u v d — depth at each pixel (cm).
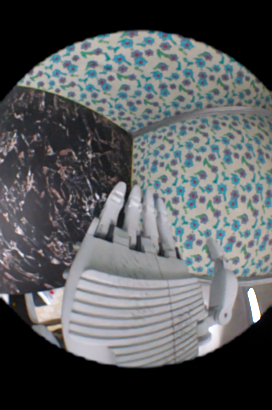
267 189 12.6
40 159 16.9
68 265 22.5
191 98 20.9
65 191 25.2
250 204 18.0
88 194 32.4
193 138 31.8
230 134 20.9
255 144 13.9
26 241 12.5
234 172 22.2
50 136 17.9
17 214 11.3
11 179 9.4
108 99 24.5
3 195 7.2
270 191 11.5
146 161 46.9
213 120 24.5
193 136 31.7
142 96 24.2
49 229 19.8
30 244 13.4
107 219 5.9
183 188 35.1
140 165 49.2
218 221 25.8
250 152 16.4
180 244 34.0
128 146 50.5
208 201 28.8
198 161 31.2
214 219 26.9
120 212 45.6
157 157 43.0
